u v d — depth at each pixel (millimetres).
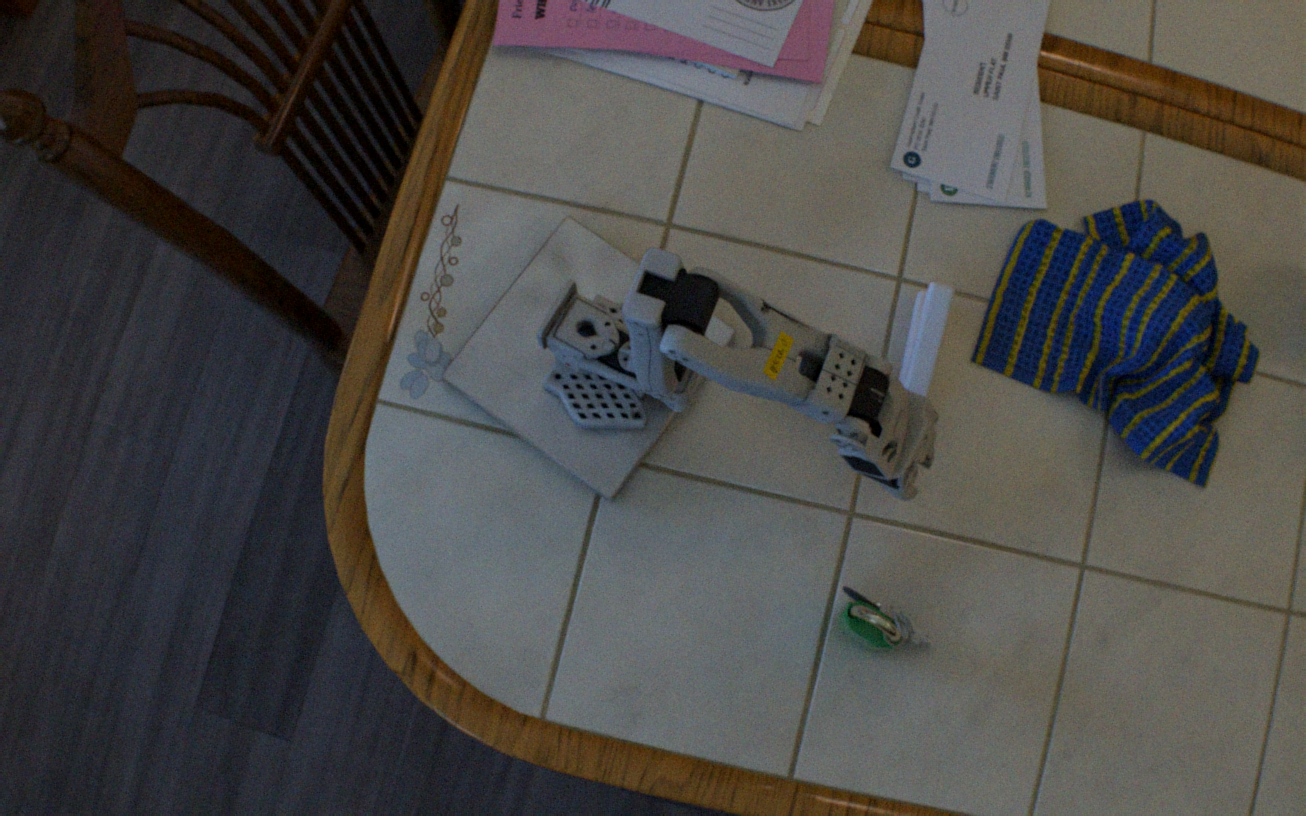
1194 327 1080
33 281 1946
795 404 904
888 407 939
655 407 1101
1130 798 1044
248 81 1130
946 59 1190
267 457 1883
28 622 1822
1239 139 1183
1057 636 1076
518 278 1127
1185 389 1094
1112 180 1171
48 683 1801
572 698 1064
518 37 1185
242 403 1901
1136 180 1172
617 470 1089
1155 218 1120
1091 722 1059
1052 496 1103
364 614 1078
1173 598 1083
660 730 1058
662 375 936
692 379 1001
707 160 1171
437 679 1066
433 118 1180
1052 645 1074
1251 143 1183
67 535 1853
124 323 1930
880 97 1187
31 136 868
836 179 1168
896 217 1160
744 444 1113
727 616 1080
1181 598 1083
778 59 1181
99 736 1785
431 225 1157
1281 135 1186
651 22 1187
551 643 1074
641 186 1165
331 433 1113
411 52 2034
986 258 1152
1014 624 1079
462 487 1103
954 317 1139
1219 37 1210
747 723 1060
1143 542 1094
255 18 1110
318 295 1940
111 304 1937
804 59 1180
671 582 1086
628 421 1082
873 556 1092
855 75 1192
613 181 1166
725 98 1181
